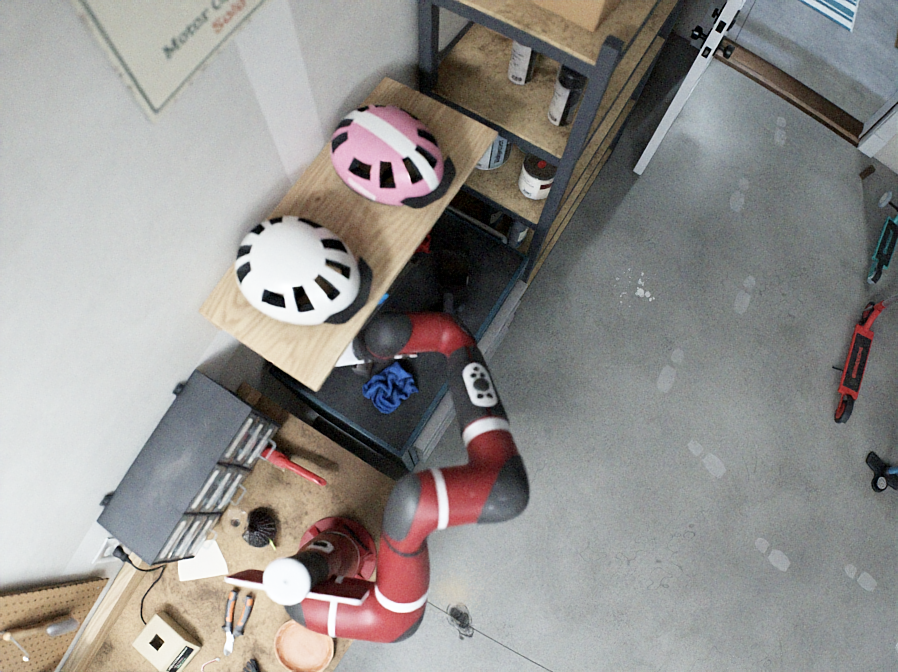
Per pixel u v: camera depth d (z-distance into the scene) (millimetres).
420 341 1278
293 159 1215
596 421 2610
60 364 865
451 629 2357
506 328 2125
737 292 2796
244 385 1609
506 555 2447
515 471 1037
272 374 1682
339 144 1238
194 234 1040
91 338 912
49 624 1115
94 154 711
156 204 893
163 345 1141
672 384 2664
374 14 1147
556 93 1393
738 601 2406
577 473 2547
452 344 1273
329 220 1256
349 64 1185
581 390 2645
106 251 840
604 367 2675
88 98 647
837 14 3387
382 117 1183
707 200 2925
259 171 1123
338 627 1190
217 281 1209
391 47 1302
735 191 2948
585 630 2368
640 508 2513
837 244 2896
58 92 599
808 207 2947
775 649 2345
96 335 921
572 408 2622
